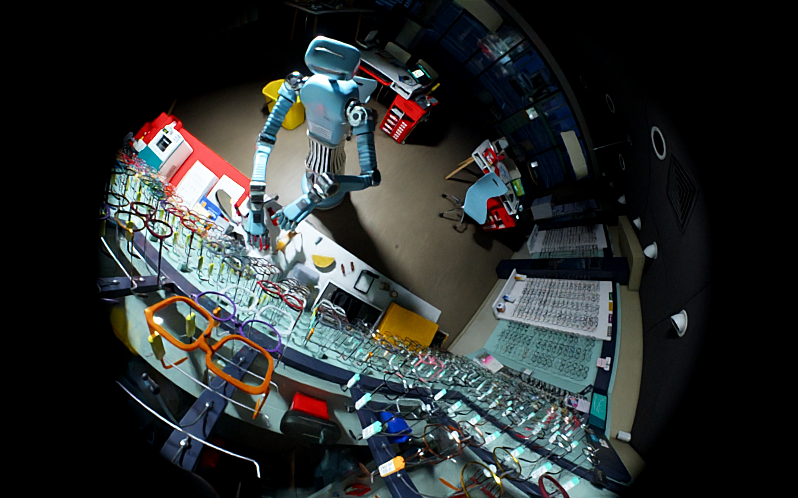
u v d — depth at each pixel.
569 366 0.977
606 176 1.892
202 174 0.427
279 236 0.740
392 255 1.916
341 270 0.924
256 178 0.436
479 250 2.742
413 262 2.060
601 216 1.928
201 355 0.195
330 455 0.962
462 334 2.469
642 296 0.747
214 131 0.731
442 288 2.304
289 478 0.686
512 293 2.415
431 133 2.232
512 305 2.215
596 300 1.171
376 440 0.199
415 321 1.099
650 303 0.555
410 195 2.032
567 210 3.146
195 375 0.171
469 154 2.710
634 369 0.499
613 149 0.962
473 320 2.598
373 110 1.717
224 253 0.240
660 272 0.422
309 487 0.688
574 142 0.866
